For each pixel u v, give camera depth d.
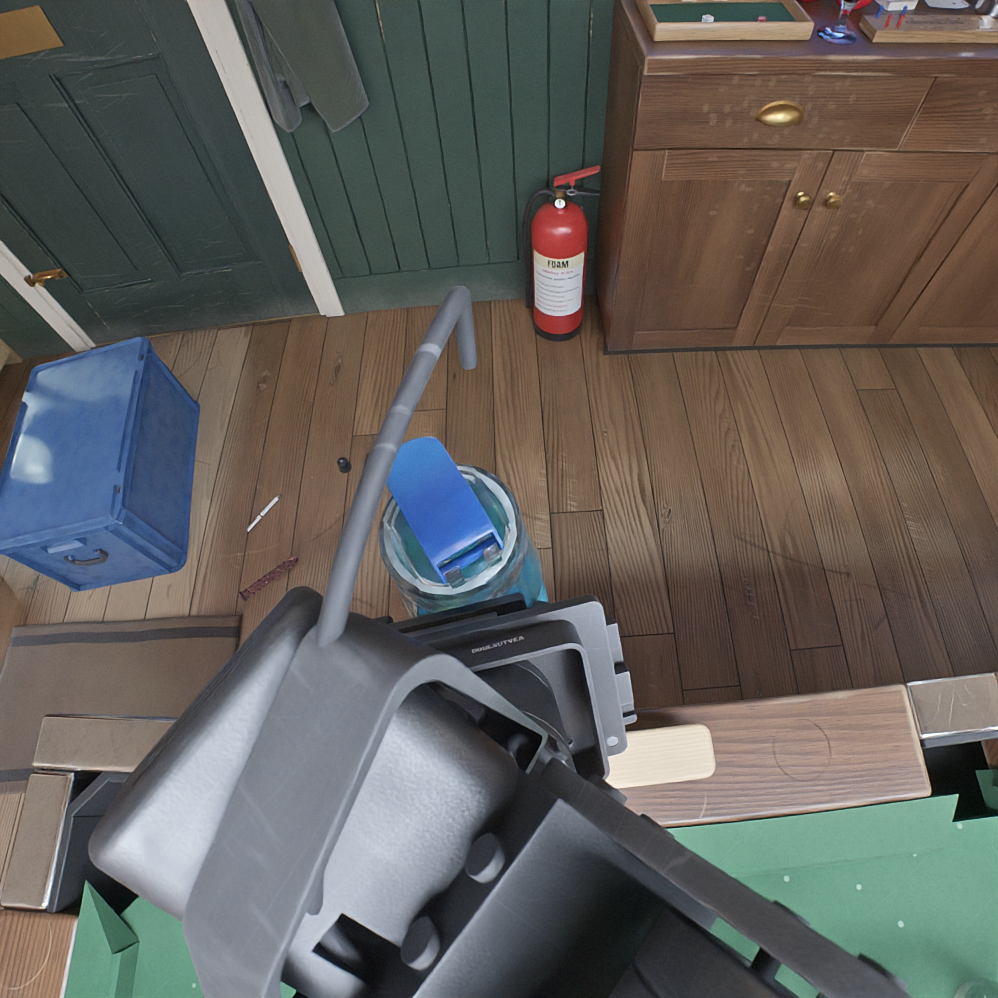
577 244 1.456
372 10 1.083
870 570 1.379
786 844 0.445
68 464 1.300
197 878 0.074
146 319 1.845
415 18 1.103
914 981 0.419
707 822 0.461
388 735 0.089
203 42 1.108
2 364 1.850
